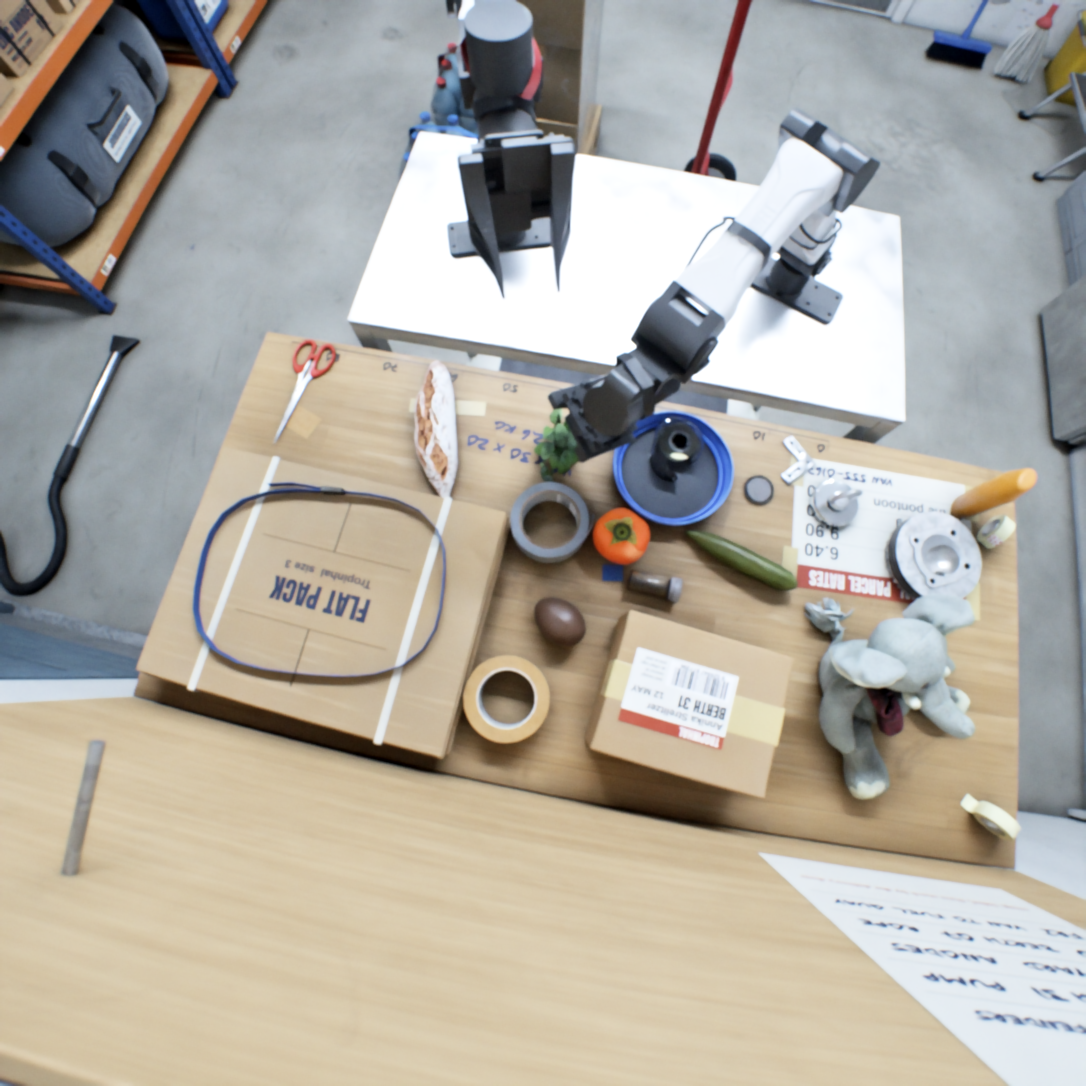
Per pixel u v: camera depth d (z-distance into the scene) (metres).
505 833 0.547
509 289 0.948
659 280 0.962
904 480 0.903
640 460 0.896
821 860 0.649
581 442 0.711
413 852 0.444
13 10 1.436
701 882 0.503
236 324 1.969
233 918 0.285
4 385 1.878
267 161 2.191
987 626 0.839
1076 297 1.875
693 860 0.570
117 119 1.858
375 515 0.805
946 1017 0.312
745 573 0.830
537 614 0.787
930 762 0.780
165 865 0.323
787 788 0.767
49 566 1.671
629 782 0.765
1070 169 2.330
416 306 0.934
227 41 2.220
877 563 0.862
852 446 0.918
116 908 0.266
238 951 0.257
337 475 0.820
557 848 0.531
